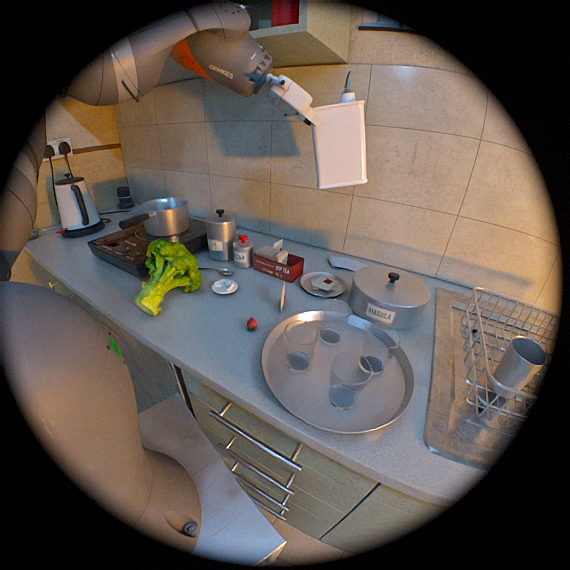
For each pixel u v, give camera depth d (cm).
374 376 43.0
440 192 63.1
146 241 75.9
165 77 80.0
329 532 61.6
